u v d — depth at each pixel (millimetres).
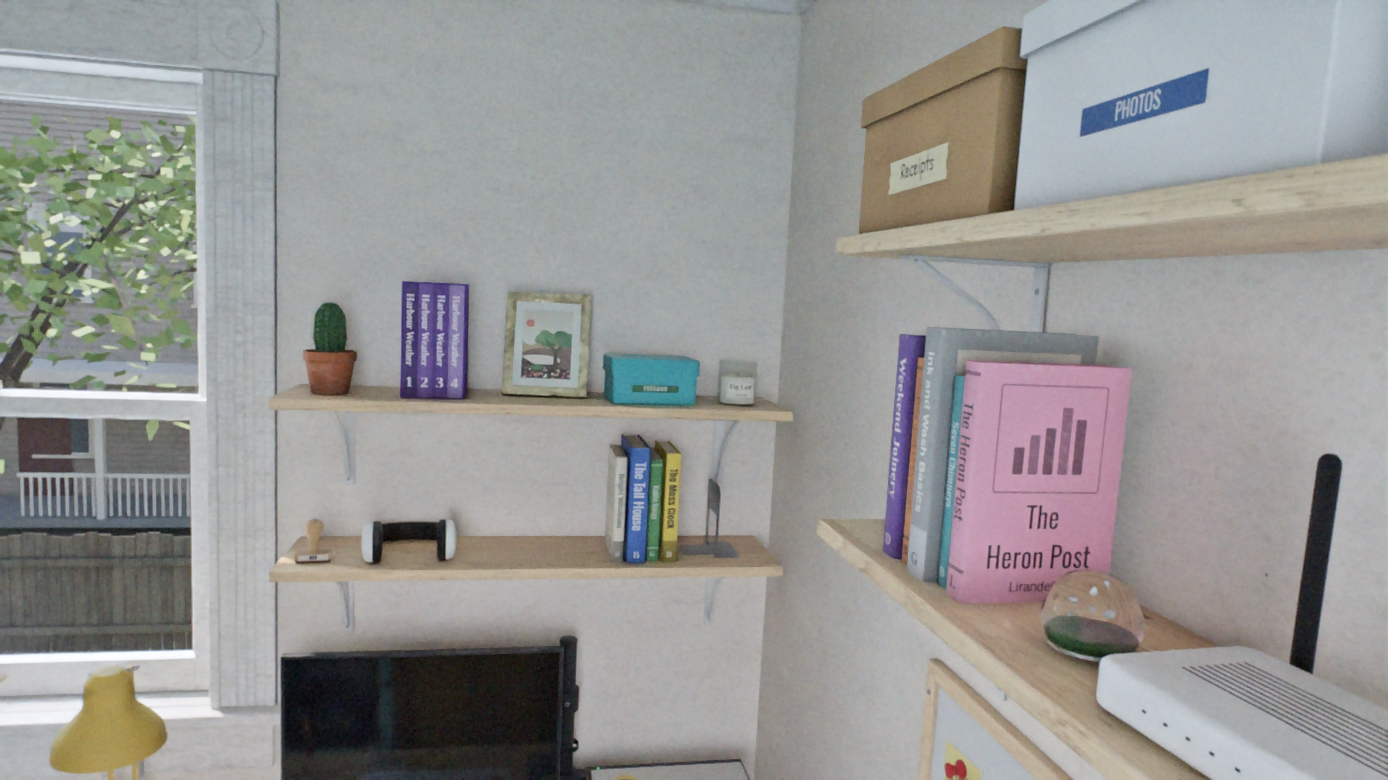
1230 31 450
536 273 1733
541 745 1656
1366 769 426
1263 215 417
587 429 1790
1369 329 567
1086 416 741
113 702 1268
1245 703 493
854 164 1463
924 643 1165
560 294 1689
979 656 648
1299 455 615
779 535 1817
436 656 1598
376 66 1633
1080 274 862
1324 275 600
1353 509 574
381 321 1690
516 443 1766
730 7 1741
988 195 687
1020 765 922
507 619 1807
